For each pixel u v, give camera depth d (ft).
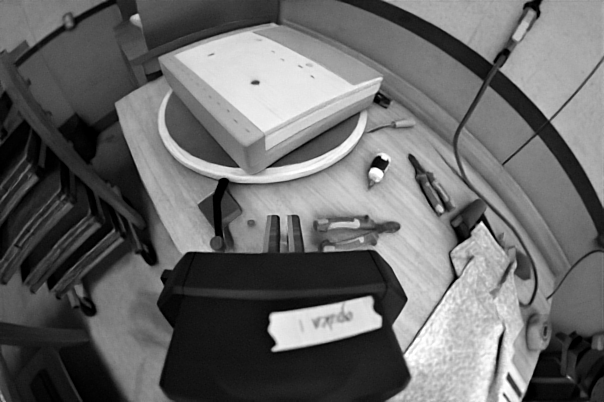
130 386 2.114
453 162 1.861
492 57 1.155
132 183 3.945
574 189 1.029
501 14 0.828
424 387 0.903
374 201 1.483
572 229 1.157
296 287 0.255
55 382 1.040
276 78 1.245
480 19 1.003
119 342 2.461
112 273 3.011
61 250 1.604
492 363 0.946
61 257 1.617
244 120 1.018
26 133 1.060
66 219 1.871
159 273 3.260
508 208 1.745
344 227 1.314
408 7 1.390
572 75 0.622
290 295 0.248
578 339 0.503
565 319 1.396
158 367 2.473
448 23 1.246
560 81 0.750
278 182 1.437
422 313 1.156
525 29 0.583
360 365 0.173
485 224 1.437
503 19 0.845
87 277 2.801
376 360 0.178
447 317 1.140
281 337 0.199
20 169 0.750
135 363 2.374
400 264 1.293
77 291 2.592
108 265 3.054
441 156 1.861
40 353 1.146
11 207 0.740
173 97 1.520
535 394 2.166
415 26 1.494
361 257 0.309
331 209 1.403
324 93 1.229
